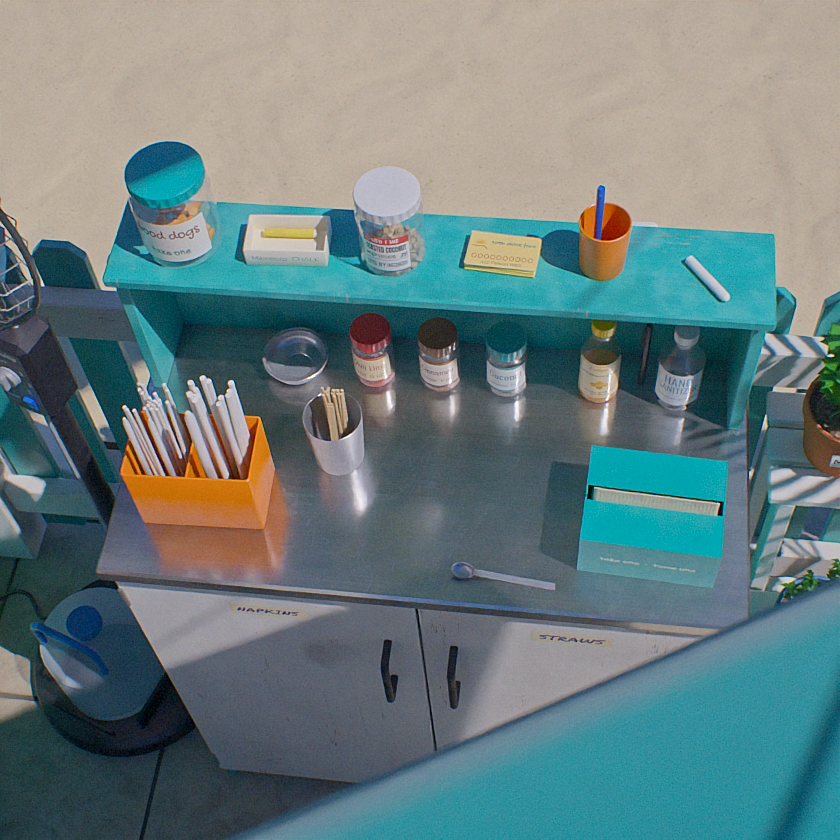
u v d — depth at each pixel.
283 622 1.882
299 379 1.935
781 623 0.584
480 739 0.566
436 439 1.873
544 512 1.801
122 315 2.097
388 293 1.678
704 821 0.514
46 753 2.629
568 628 1.778
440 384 1.897
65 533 2.895
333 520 1.813
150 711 2.581
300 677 2.054
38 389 1.968
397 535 1.795
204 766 2.597
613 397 1.895
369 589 1.754
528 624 1.784
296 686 2.089
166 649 2.025
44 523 2.887
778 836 0.502
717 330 1.861
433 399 1.910
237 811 2.545
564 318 1.882
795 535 2.494
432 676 1.983
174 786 2.579
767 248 1.683
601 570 1.741
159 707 2.608
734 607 1.711
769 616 0.589
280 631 1.911
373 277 1.693
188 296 1.950
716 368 1.911
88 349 2.262
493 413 1.891
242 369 1.957
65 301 2.099
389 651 1.879
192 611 1.889
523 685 1.968
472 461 1.851
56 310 2.108
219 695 2.168
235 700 2.179
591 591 1.734
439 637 1.857
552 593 1.736
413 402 1.909
